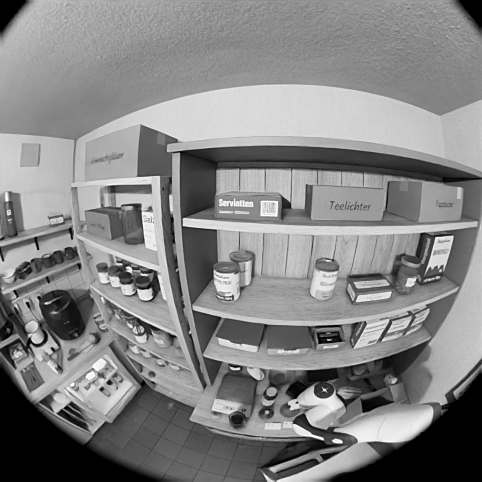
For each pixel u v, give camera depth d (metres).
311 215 0.414
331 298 0.463
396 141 0.484
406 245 0.498
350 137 0.536
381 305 0.358
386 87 0.400
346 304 0.416
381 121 0.491
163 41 0.294
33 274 0.435
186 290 0.441
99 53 0.242
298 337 0.514
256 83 0.575
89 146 0.478
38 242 0.588
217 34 0.300
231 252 0.622
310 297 0.487
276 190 0.607
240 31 0.292
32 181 0.551
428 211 0.293
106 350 0.578
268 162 0.618
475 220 0.199
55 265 0.654
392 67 0.280
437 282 0.323
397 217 0.393
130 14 0.159
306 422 0.147
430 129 0.414
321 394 0.226
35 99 0.236
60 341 0.373
